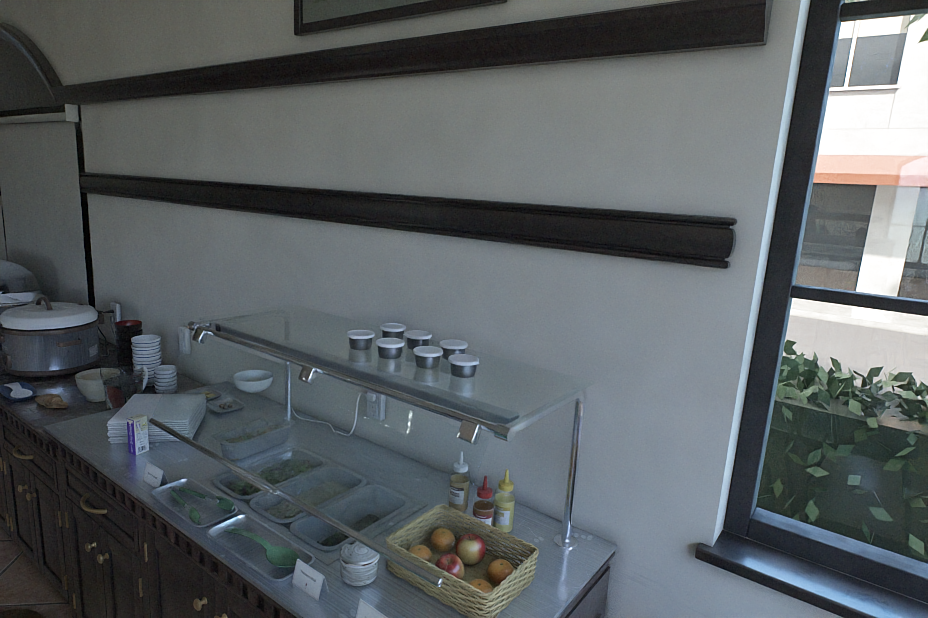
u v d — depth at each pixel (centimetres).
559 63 144.9
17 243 388.4
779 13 115.8
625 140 137.5
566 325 153.3
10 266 325.8
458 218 166.7
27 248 378.4
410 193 179.5
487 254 165.4
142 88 259.2
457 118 165.4
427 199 173.1
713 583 138.9
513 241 157.2
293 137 208.9
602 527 154.8
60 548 224.1
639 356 142.5
